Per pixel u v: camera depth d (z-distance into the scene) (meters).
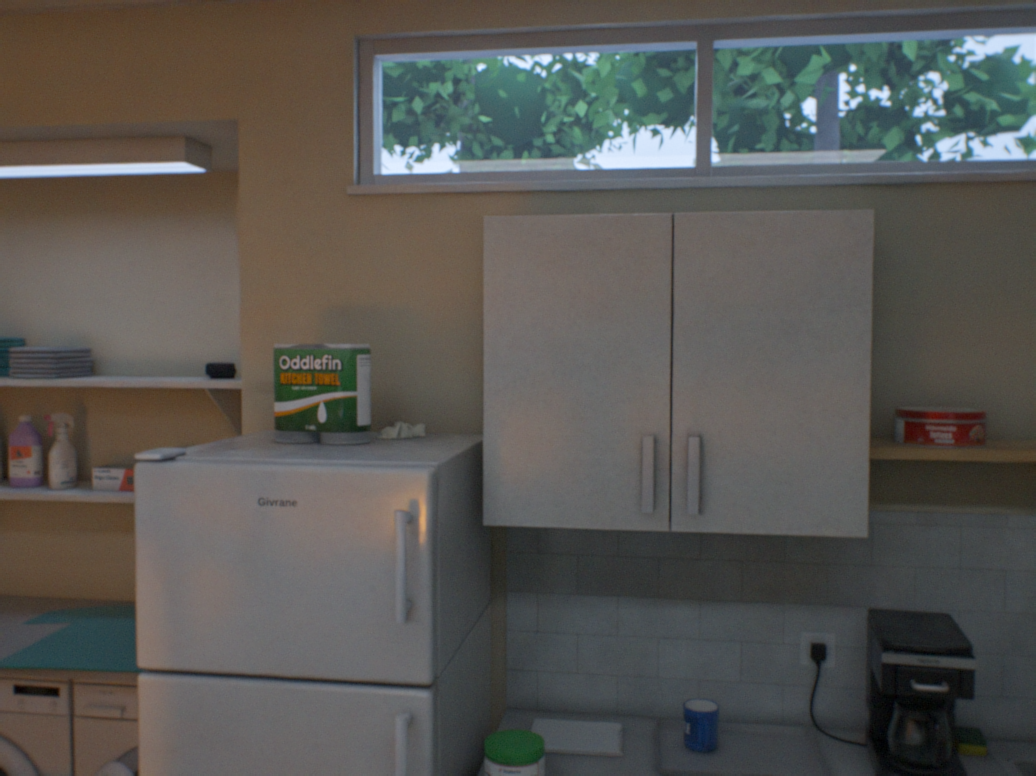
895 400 2.291
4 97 2.600
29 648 2.902
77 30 2.559
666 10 2.327
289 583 1.854
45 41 2.574
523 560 2.437
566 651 2.432
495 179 2.452
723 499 2.038
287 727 1.869
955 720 2.298
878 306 2.286
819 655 2.314
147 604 1.901
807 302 1.992
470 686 2.184
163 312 3.363
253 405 2.535
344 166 2.467
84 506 3.445
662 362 2.043
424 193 2.435
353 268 2.476
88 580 3.457
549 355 2.079
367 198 2.462
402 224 2.451
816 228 1.982
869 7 2.257
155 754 1.914
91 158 2.756
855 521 1.999
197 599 1.884
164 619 1.897
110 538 3.436
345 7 2.446
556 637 2.434
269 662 1.868
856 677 2.327
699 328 2.028
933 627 2.100
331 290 2.488
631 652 2.407
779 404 2.011
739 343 2.017
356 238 2.471
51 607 3.346
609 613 2.411
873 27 2.297
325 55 2.460
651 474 2.024
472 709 2.209
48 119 2.584
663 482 2.055
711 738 2.194
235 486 1.861
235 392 3.282
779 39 2.344
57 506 3.461
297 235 2.495
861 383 1.984
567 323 2.069
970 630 2.282
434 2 2.411
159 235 3.351
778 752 2.197
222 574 1.874
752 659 2.363
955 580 2.282
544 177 2.433
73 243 3.402
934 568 2.288
